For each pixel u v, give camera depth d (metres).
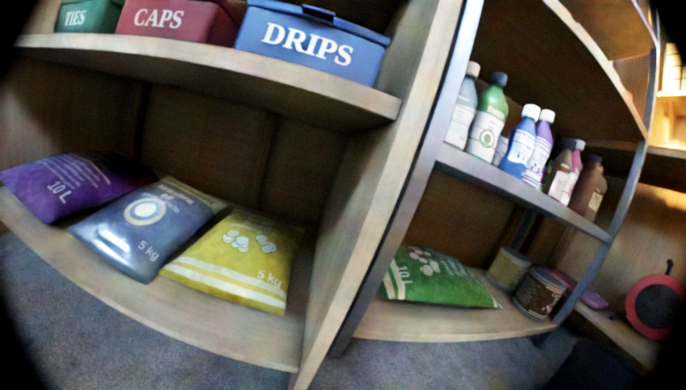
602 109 0.368
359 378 0.353
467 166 0.292
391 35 0.341
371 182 0.187
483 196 0.796
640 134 0.318
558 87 0.422
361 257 0.181
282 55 0.153
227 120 0.650
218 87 0.280
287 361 0.244
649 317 0.256
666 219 0.365
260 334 0.273
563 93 0.431
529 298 0.540
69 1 0.096
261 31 0.145
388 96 0.156
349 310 0.362
